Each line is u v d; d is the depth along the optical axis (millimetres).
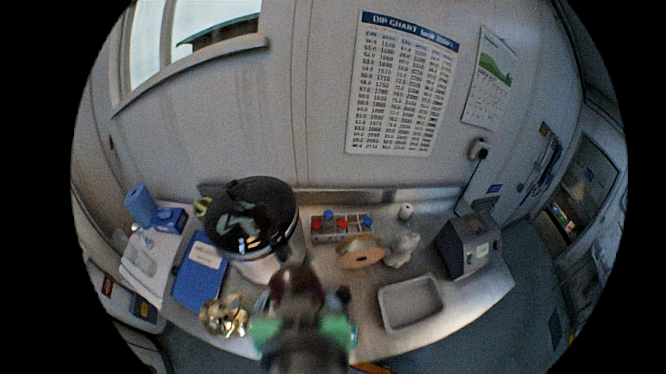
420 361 552
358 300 367
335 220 585
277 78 376
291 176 593
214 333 135
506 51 305
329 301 145
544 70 299
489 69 372
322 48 344
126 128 227
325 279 411
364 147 549
